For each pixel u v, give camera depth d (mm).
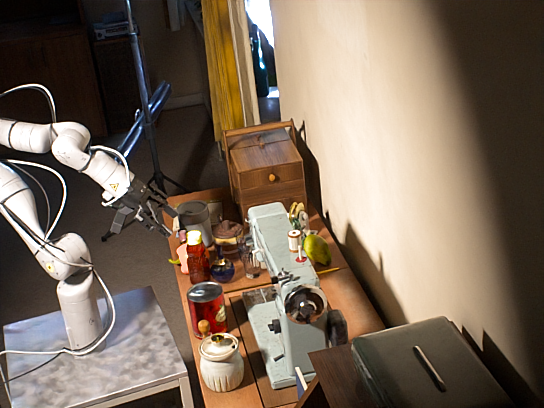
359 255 2173
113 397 2070
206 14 2801
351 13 1823
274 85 3410
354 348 1345
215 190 2717
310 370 1806
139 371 2130
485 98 1223
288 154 2429
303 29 2317
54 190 4676
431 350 1298
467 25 1237
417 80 1493
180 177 4645
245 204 2414
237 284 2206
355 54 1853
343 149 2126
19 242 4175
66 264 2061
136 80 5186
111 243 4062
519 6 1069
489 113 1219
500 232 1261
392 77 1628
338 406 1330
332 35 2019
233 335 1842
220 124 3048
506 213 1227
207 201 2640
